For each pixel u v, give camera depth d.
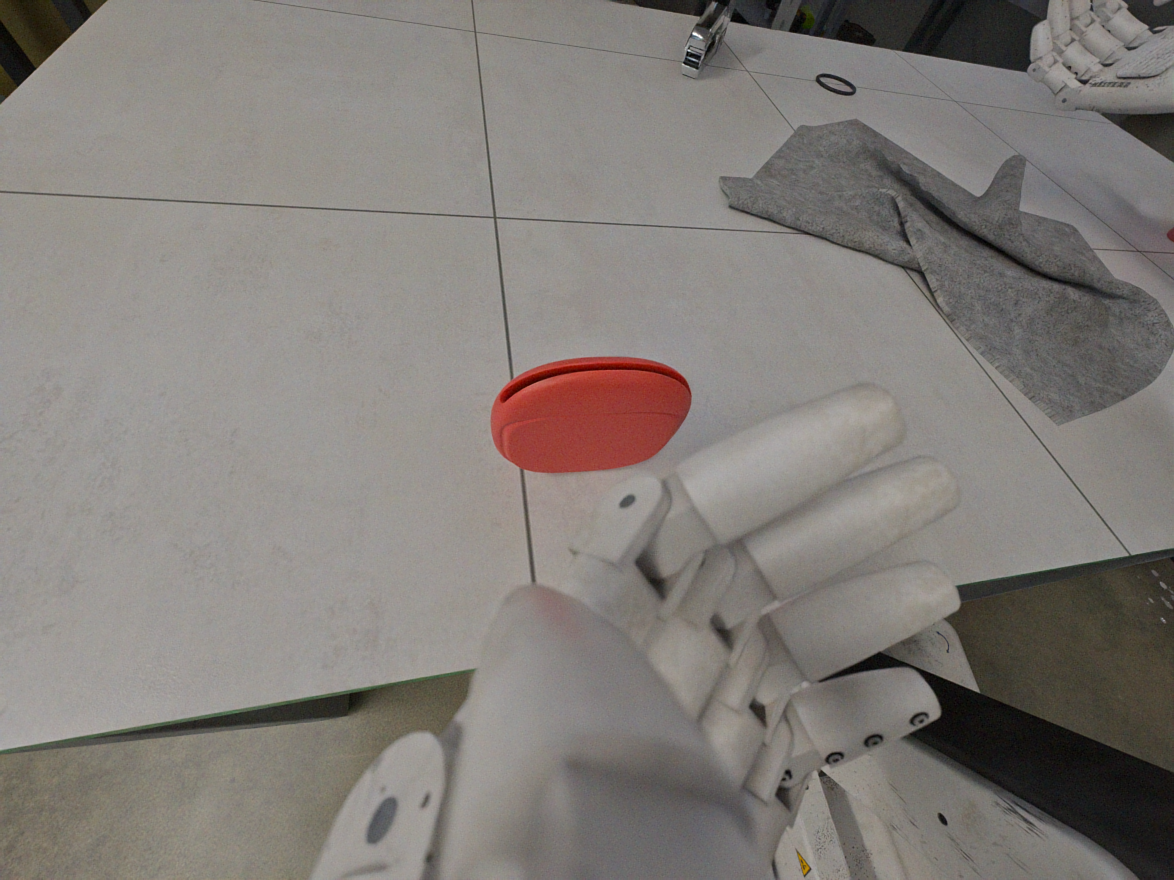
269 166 0.318
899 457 0.271
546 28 0.545
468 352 0.259
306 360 0.238
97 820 0.651
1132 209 0.550
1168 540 0.272
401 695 0.791
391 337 0.255
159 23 0.398
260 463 0.204
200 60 0.377
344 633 0.174
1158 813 0.255
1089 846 0.245
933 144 0.555
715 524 0.061
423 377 0.244
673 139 0.445
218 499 0.193
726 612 0.073
